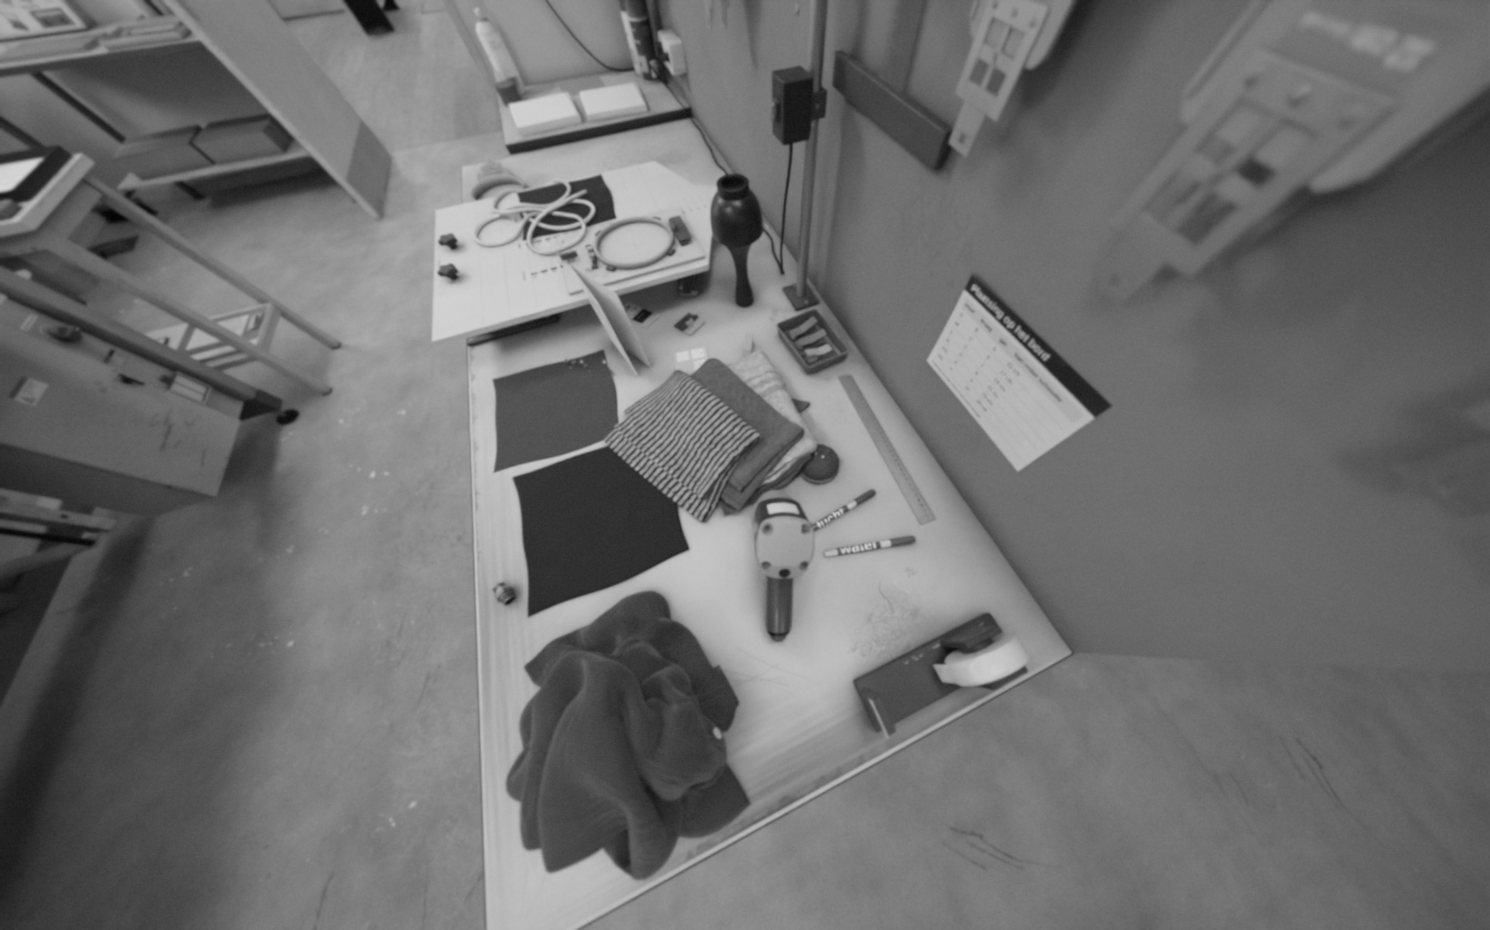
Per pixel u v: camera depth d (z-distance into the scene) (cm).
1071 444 38.7
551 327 79.5
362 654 127.7
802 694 47.6
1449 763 108.7
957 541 56.4
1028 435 43.3
